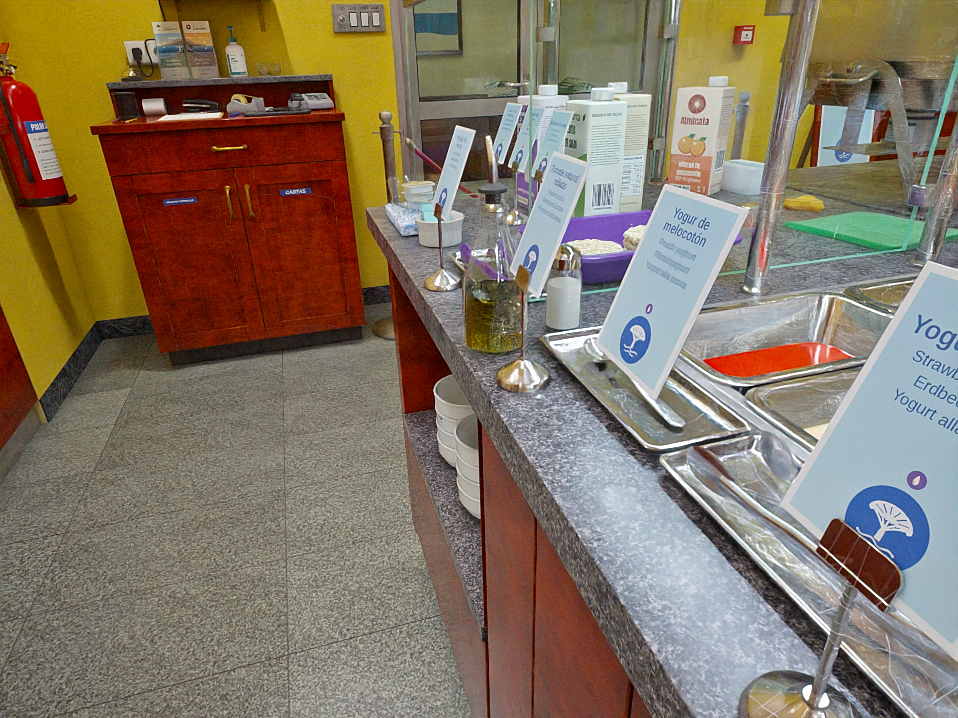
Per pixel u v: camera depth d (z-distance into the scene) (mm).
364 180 2974
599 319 653
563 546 384
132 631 1387
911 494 198
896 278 734
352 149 2899
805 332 695
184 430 2162
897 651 280
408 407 1348
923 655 270
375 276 3193
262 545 1625
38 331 2279
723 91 1122
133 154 2222
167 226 2361
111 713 1210
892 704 259
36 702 1237
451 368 636
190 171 2298
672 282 325
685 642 290
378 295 3235
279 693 1237
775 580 309
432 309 696
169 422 2215
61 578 1541
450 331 637
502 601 704
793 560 332
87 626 1404
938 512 190
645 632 296
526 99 1082
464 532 1004
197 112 2463
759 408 470
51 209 2575
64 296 2568
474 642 929
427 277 771
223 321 2575
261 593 1475
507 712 771
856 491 215
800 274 764
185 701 1228
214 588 1495
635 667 307
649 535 355
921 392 201
